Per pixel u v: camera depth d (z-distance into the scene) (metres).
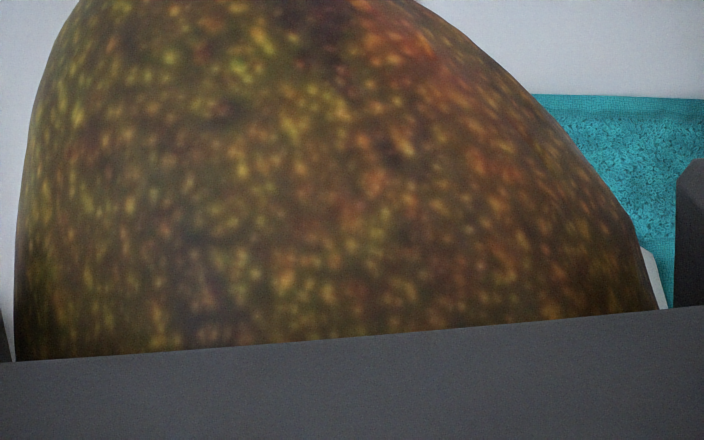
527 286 0.117
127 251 0.118
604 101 0.433
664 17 0.445
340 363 0.066
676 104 0.432
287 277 0.114
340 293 0.114
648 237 0.421
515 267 0.117
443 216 0.117
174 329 0.114
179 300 0.114
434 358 0.065
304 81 0.121
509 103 0.130
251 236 0.115
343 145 0.119
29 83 0.446
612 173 0.427
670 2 0.446
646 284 0.133
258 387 0.064
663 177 0.426
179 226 0.116
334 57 0.123
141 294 0.116
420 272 0.115
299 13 0.126
